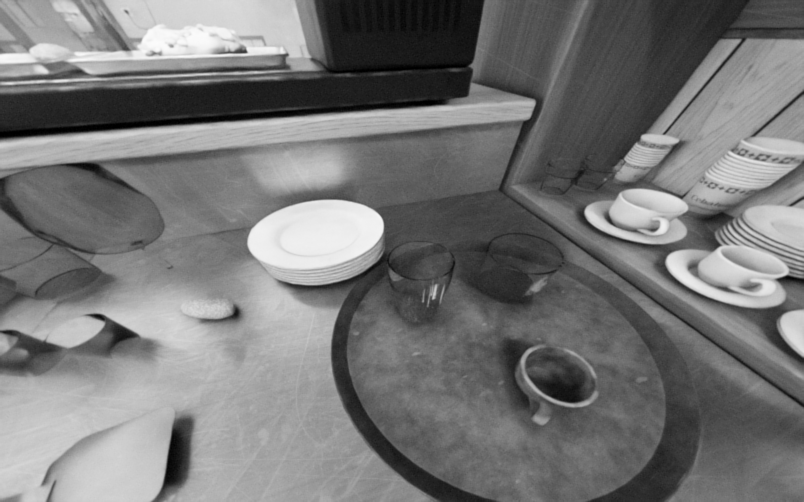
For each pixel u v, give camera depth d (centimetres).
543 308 33.8
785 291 33.7
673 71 44.7
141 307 35.1
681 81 46.9
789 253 32.6
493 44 49.6
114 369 28.7
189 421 24.8
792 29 36.2
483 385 26.6
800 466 21.7
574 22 35.1
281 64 34.4
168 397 26.4
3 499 20.4
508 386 26.5
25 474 21.9
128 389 27.1
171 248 44.7
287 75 31.6
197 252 43.8
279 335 31.7
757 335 29.0
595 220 43.5
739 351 29.2
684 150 50.5
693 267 36.5
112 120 30.1
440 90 37.3
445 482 20.9
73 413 25.4
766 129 40.8
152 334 32.0
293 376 27.9
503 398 25.7
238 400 26.1
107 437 23.3
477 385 26.6
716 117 45.3
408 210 53.0
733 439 23.2
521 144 50.7
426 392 26.2
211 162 37.9
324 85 33.0
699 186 43.7
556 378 26.4
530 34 41.7
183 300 36.0
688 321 33.0
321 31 29.2
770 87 39.3
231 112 32.7
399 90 35.8
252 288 37.5
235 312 34.3
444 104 40.1
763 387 26.5
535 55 42.0
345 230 40.8
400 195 52.9
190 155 36.4
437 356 29.0
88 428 24.4
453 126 42.0
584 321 32.2
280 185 43.9
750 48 39.9
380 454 21.0
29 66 26.3
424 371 27.8
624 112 49.1
